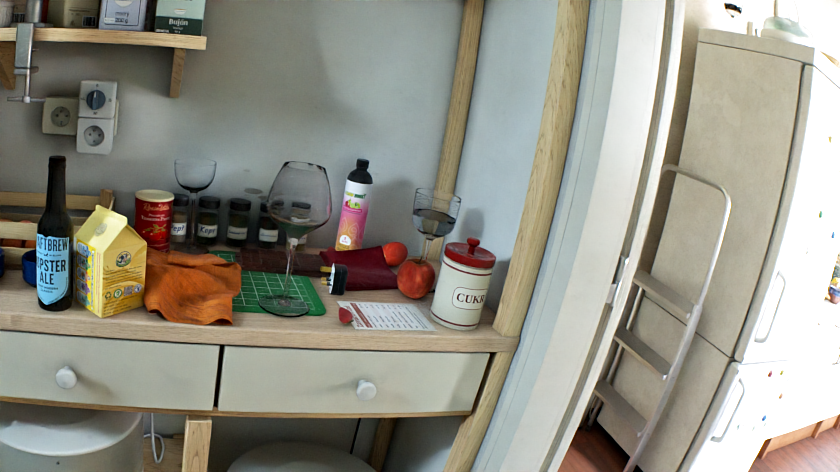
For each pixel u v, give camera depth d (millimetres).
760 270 1383
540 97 922
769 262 1341
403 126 1203
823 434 2095
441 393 985
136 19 908
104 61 1082
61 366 876
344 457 1323
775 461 1908
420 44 1139
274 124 1171
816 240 1312
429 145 1225
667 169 1762
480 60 1131
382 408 979
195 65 1108
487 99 1108
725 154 1541
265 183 1215
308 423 1457
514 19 989
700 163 1675
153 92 1118
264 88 1141
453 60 1159
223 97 1139
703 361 1627
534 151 946
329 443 1491
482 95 1128
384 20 1113
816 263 1352
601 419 2174
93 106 1017
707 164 1637
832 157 1197
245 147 1182
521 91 982
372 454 1502
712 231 1621
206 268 1019
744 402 1524
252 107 1153
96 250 829
